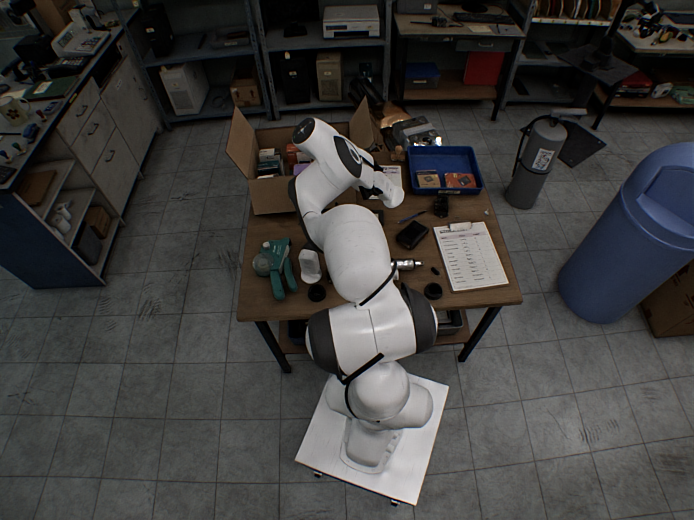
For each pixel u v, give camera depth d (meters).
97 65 2.098
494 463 1.636
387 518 1.525
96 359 1.951
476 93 2.923
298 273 1.374
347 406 0.807
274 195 1.413
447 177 1.598
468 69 2.872
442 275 1.355
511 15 2.802
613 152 2.824
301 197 0.829
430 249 1.419
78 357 1.956
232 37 2.649
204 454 1.685
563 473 1.588
